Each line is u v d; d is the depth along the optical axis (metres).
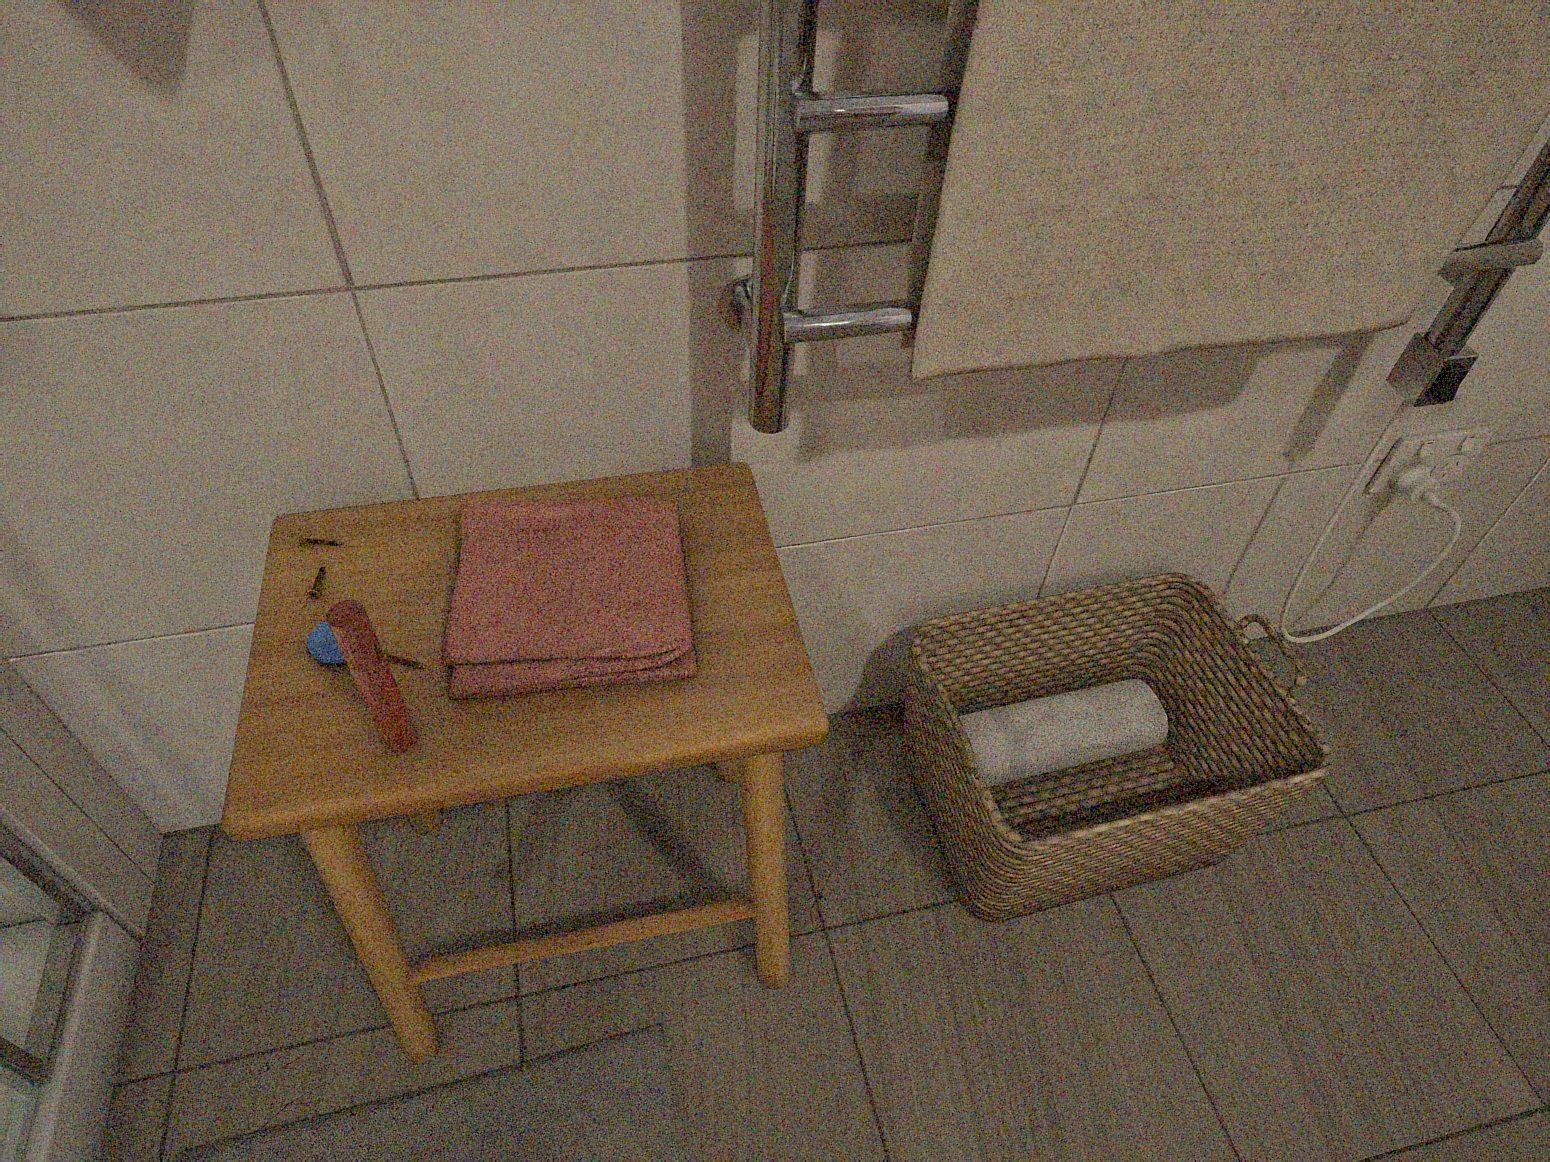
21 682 0.807
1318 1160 0.853
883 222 0.684
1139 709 1.062
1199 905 1.007
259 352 0.648
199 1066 0.873
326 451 0.718
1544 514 1.185
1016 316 0.620
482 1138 0.836
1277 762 0.957
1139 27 0.500
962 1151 0.848
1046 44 0.494
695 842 1.034
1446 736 1.161
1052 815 1.061
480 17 0.534
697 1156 0.837
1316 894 1.020
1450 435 1.008
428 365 0.684
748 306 0.683
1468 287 0.751
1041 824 1.053
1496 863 1.051
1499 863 1.051
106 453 0.677
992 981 0.947
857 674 1.096
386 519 0.710
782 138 0.529
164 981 0.919
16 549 0.718
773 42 0.495
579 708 0.605
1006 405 0.842
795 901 0.994
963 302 0.603
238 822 0.548
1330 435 0.977
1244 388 0.896
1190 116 0.544
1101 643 1.087
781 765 0.670
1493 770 1.131
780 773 0.676
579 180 0.612
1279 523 1.071
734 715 0.606
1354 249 0.644
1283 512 1.057
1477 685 1.214
